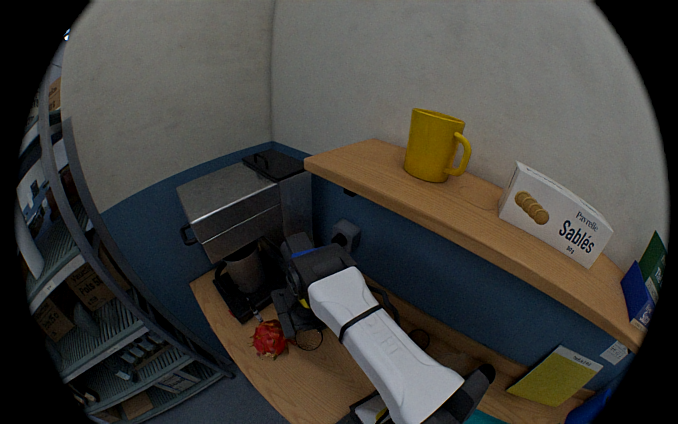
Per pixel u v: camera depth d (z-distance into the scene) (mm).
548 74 150
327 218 678
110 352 250
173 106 381
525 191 178
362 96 408
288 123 609
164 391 576
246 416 733
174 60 310
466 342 467
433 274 481
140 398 412
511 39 164
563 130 173
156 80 301
